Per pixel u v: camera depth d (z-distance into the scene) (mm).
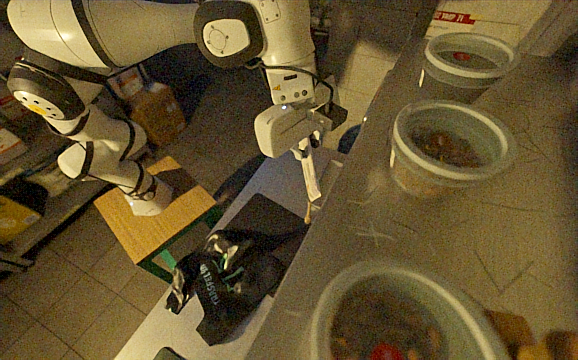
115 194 1100
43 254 1699
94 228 1801
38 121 1607
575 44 448
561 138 353
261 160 2140
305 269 255
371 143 356
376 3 1020
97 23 382
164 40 461
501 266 253
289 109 417
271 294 670
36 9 383
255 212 818
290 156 959
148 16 428
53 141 1499
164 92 2032
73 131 627
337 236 275
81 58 420
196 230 1497
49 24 385
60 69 443
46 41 404
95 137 680
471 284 243
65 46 403
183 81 2708
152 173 1165
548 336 168
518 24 887
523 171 321
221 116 2493
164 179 1142
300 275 252
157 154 2211
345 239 273
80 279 1594
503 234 273
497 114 386
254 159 2148
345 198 304
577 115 370
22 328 1452
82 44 396
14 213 1542
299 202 838
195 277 695
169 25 454
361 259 260
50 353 1377
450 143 257
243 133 2341
